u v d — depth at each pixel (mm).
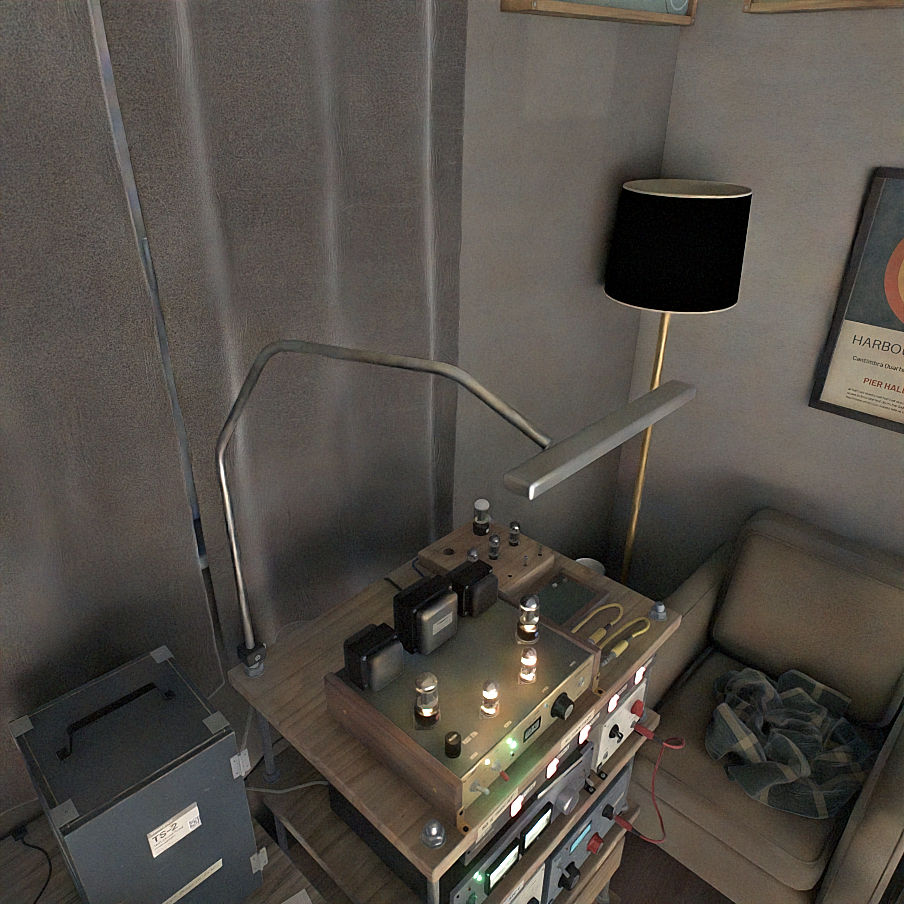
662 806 1568
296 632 1135
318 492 1186
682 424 1960
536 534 1915
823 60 1449
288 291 1018
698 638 1776
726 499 1944
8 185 738
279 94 897
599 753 1155
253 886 939
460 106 1145
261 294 1013
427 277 1170
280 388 1085
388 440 1268
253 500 1122
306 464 1153
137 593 1003
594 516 2150
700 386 1884
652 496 2112
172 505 971
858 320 1560
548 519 1937
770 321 1699
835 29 1417
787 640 1621
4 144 722
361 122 1024
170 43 772
